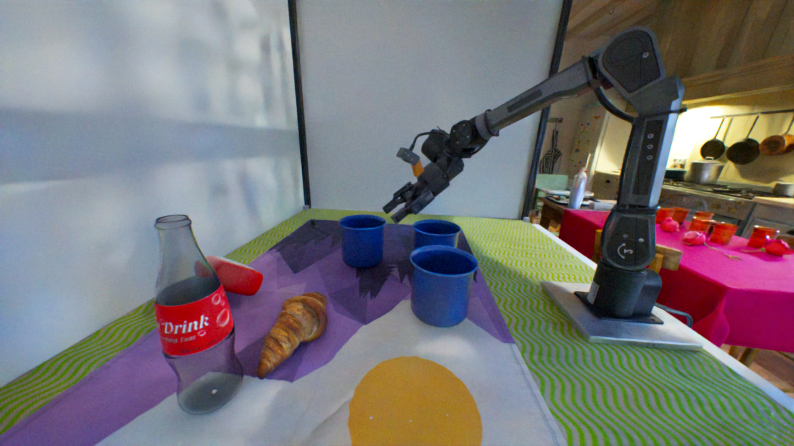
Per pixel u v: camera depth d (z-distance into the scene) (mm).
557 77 421
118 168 386
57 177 321
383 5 832
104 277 376
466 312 407
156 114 437
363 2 833
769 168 2328
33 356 309
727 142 2654
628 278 403
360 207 1053
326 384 303
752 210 1938
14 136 285
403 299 473
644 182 373
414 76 890
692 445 256
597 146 3625
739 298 887
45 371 307
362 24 852
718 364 356
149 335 366
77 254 344
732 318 915
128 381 298
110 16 366
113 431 248
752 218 1928
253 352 344
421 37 852
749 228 1934
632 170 380
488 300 480
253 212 716
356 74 900
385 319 418
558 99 450
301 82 917
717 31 2307
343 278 536
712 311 926
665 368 346
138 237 420
